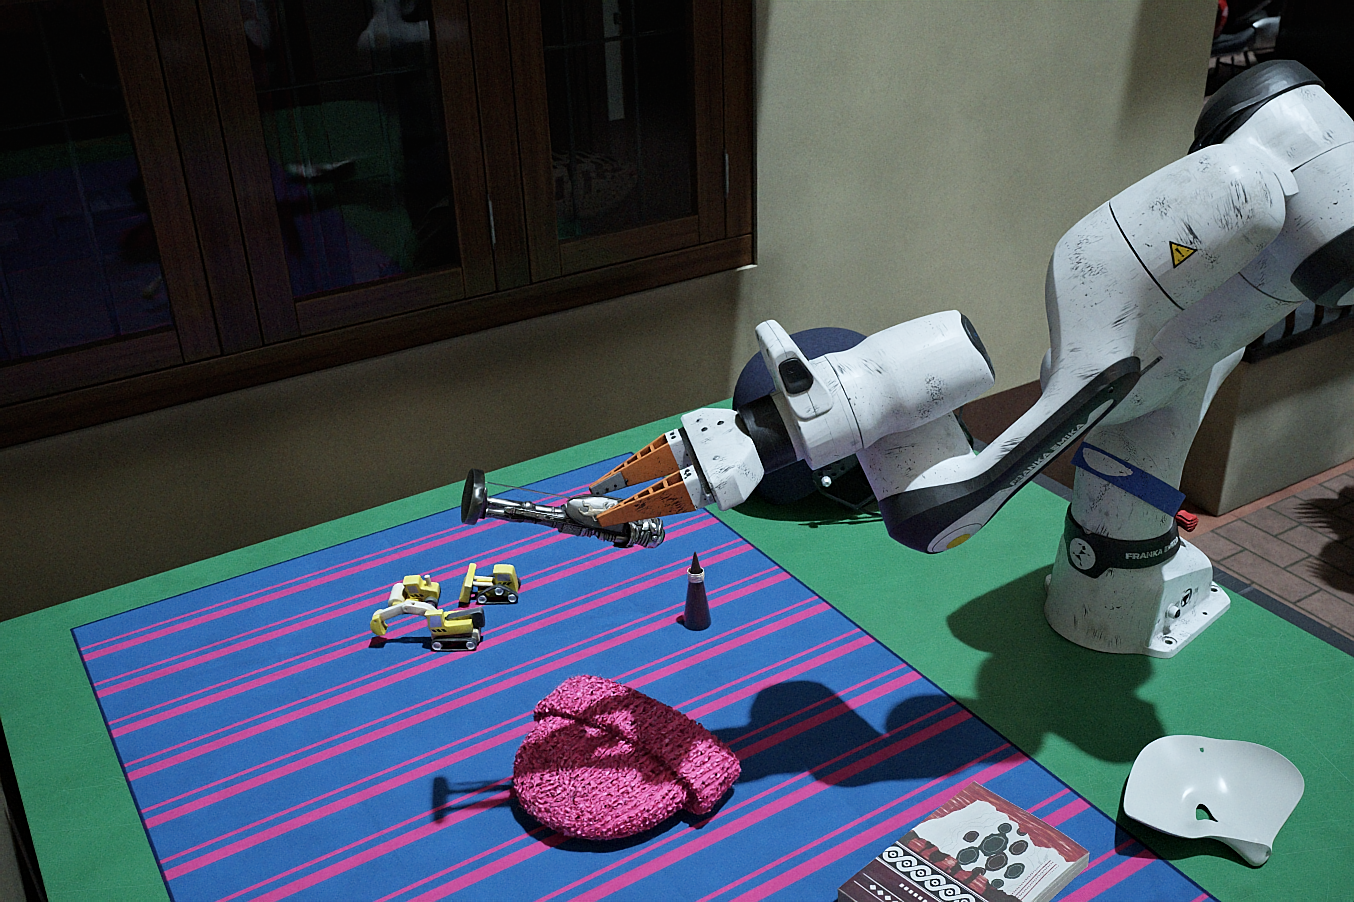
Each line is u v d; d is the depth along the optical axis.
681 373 2.422
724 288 2.397
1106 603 1.482
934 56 2.442
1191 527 1.497
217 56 1.806
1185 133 2.888
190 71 1.796
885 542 1.719
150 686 1.498
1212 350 1.283
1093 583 1.482
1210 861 1.216
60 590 1.972
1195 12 2.757
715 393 2.482
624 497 1.843
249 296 1.959
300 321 2.015
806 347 1.727
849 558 1.688
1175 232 1.031
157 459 1.971
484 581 1.624
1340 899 1.172
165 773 1.368
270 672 1.514
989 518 1.179
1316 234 1.051
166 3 1.748
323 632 1.580
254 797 1.332
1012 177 2.667
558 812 1.245
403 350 2.124
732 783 1.327
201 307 1.928
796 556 1.697
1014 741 1.370
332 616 1.609
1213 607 1.553
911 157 2.508
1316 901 1.171
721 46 2.211
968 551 1.694
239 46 1.816
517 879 1.223
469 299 2.151
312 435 2.088
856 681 1.465
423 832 1.281
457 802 1.316
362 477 2.163
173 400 1.960
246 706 1.461
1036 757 1.348
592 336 2.289
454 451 2.234
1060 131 2.687
